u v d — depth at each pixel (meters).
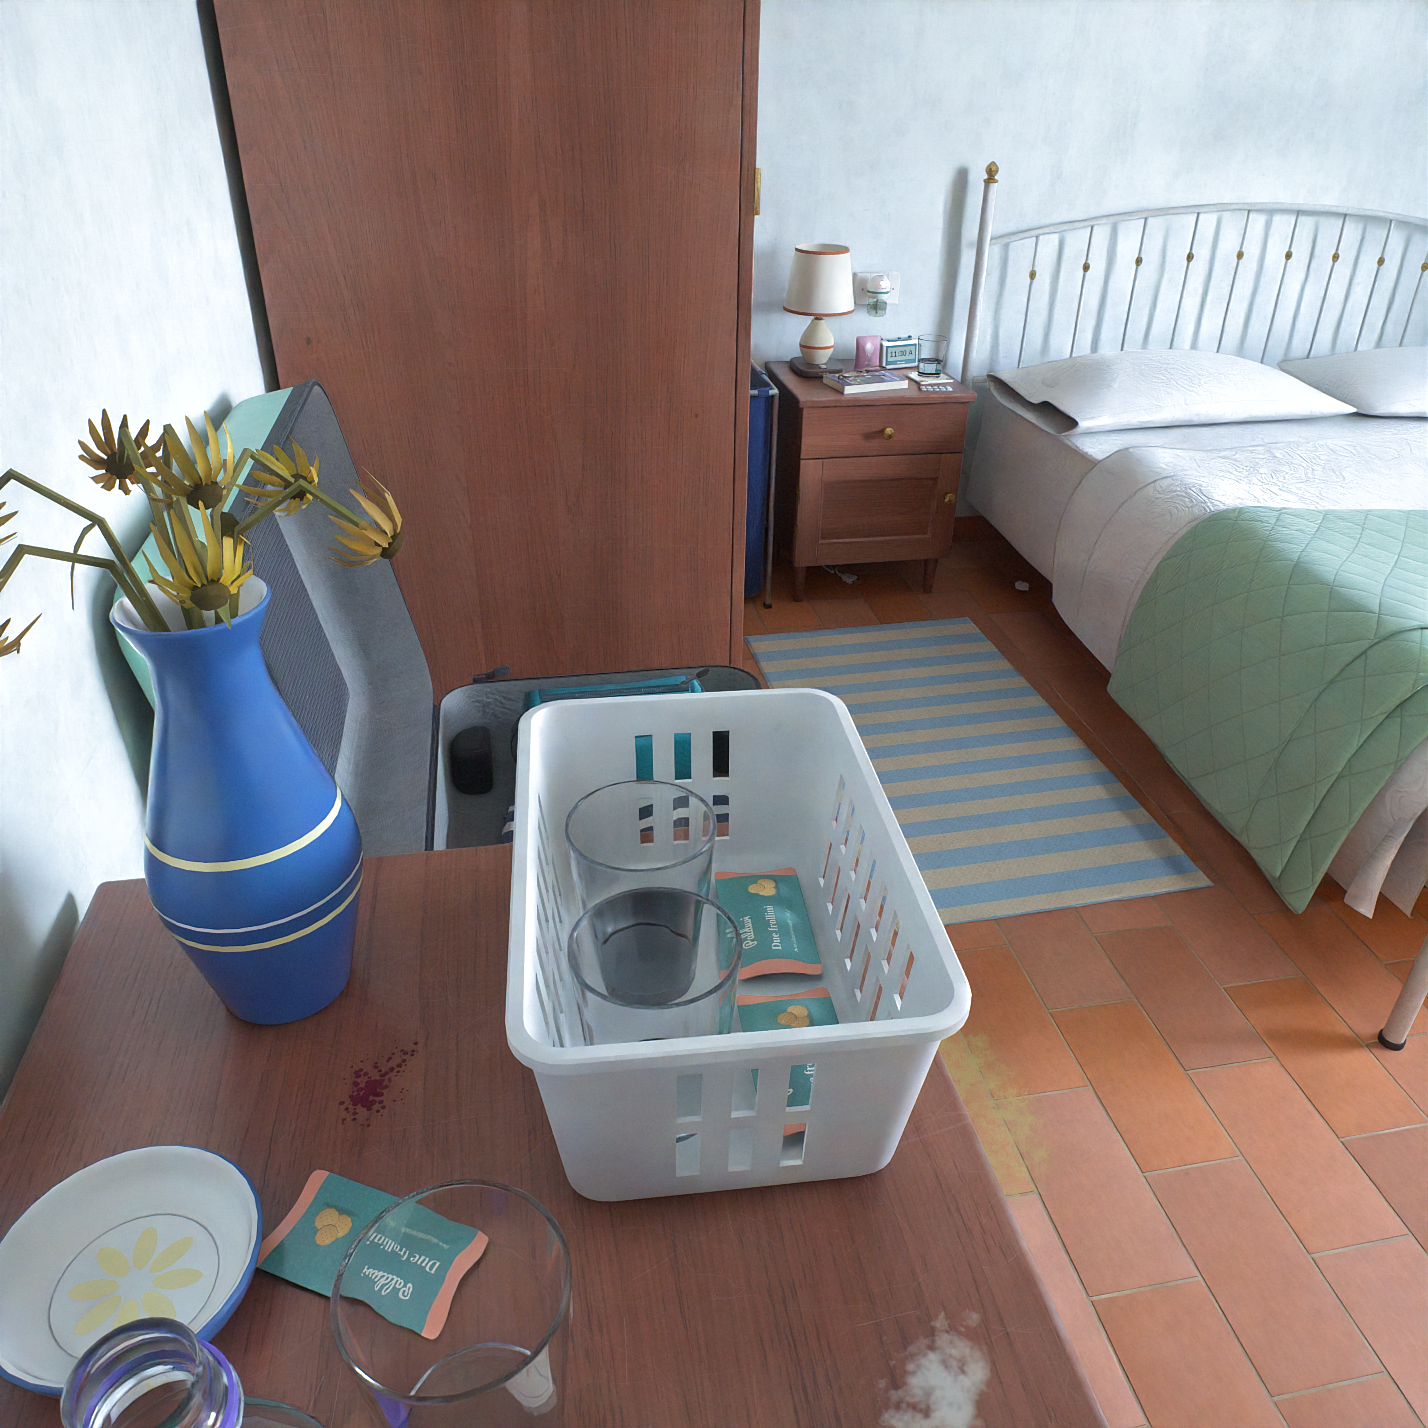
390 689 1.293
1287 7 2.729
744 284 1.310
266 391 1.284
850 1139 0.461
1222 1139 1.509
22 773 0.599
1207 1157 1.484
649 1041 0.406
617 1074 0.413
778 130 2.679
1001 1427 0.393
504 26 1.132
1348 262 3.107
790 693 0.626
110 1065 0.529
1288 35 2.764
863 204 2.802
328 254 1.213
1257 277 3.084
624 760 0.630
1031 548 2.720
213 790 0.476
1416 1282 1.327
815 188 2.762
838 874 0.662
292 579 1.149
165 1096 0.514
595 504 1.416
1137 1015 1.706
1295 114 2.869
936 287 2.943
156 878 0.497
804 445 2.698
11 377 0.621
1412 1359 1.245
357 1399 0.399
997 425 2.923
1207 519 2.043
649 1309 0.430
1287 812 1.675
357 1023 0.556
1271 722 1.730
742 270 1.301
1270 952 1.828
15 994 0.569
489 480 1.376
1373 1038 1.667
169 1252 0.440
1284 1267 1.345
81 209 0.744
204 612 0.492
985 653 2.717
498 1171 0.483
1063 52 2.697
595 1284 0.439
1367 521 2.043
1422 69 2.863
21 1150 0.486
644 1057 0.401
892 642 2.761
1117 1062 1.626
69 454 0.697
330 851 0.515
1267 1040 1.663
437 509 1.383
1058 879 1.978
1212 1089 1.583
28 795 0.604
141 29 0.899
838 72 2.635
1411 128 2.939
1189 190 2.925
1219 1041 1.661
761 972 0.573
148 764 0.798
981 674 2.625
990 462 2.960
